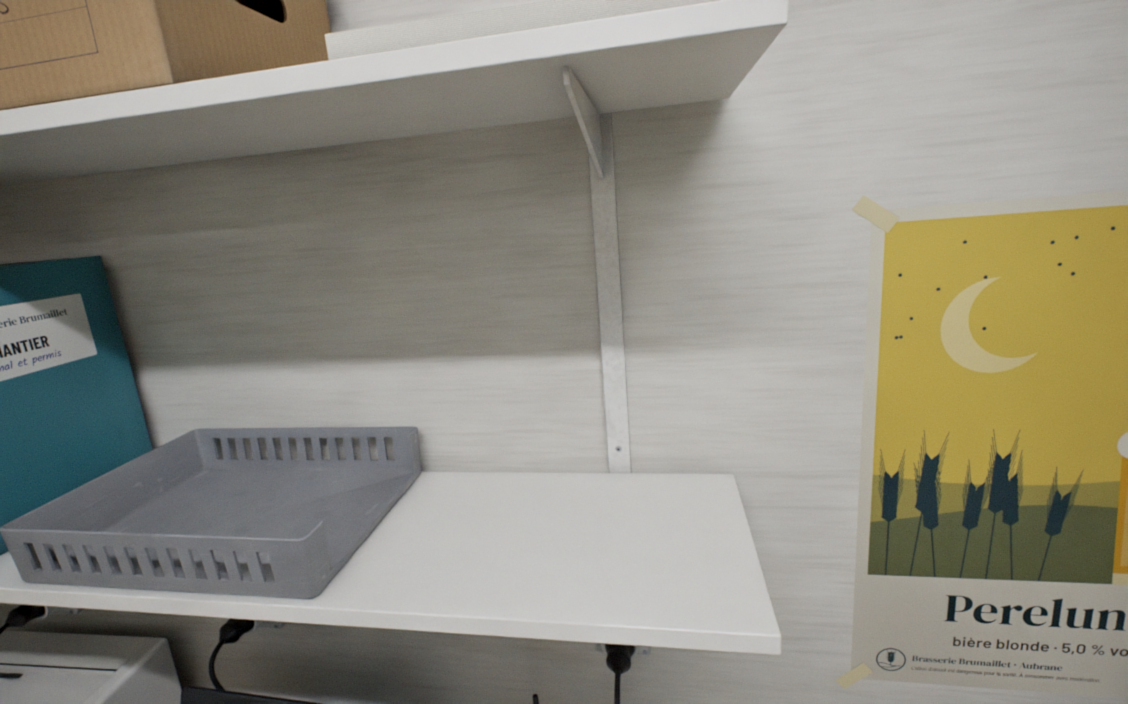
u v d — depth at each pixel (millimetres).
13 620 854
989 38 534
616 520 592
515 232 662
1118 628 645
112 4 399
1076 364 587
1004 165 556
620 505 620
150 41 400
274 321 751
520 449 730
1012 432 614
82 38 410
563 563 529
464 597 494
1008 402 608
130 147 548
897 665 706
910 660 701
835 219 596
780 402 653
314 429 758
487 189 656
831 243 602
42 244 789
